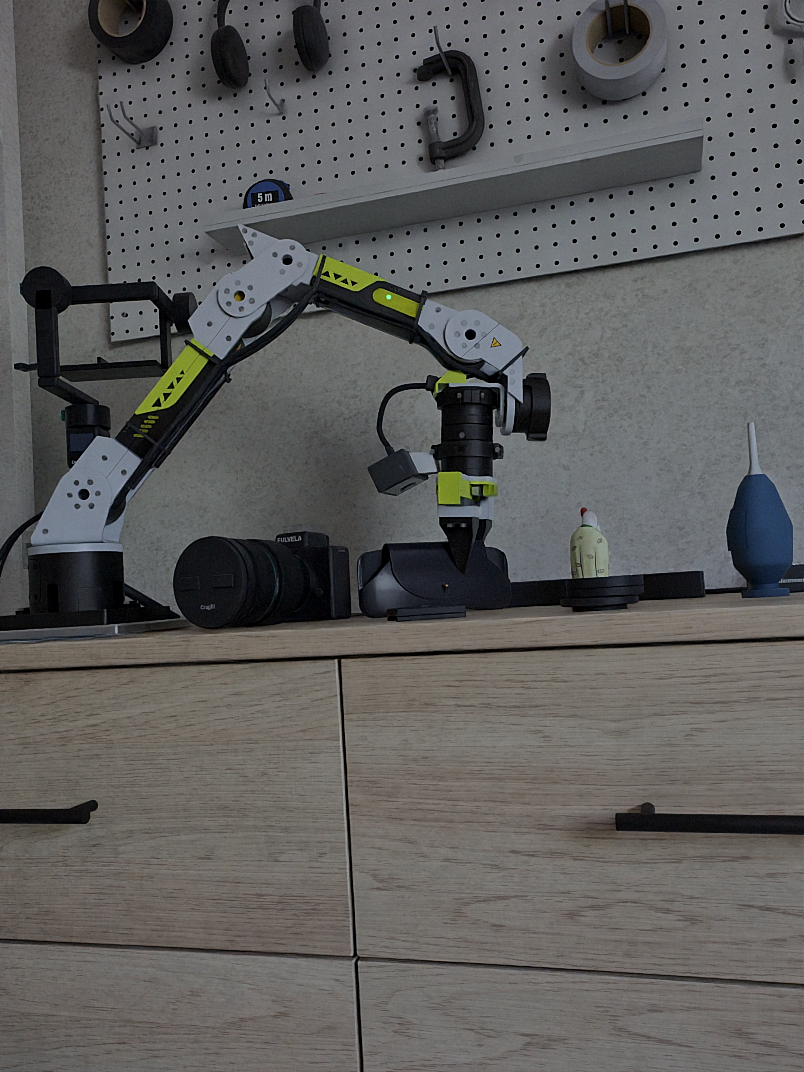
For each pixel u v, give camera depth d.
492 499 1.042
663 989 0.649
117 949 0.774
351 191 1.212
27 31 1.520
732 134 1.172
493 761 0.690
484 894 0.687
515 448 1.258
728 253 1.190
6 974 0.803
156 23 1.377
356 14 1.328
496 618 0.698
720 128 1.176
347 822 0.726
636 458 1.211
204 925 0.752
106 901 0.779
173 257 1.397
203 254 1.383
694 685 0.651
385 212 1.244
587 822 0.668
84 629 0.863
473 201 1.226
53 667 0.792
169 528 1.407
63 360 1.475
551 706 0.679
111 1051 0.771
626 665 0.665
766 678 0.638
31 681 0.810
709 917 0.642
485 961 0.685
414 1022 0.699
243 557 0.850
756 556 0.842
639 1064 0.651
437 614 0.777
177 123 1.405
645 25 1.175
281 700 0.741
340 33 1.334
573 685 0.675
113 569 0.953
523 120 1.250
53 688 0.803
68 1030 0.784
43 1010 0.791
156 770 0.771
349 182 1.320
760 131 1.162
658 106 1.200
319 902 0.724
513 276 1.245
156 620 0.978
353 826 0.719
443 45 1.288
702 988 0.641
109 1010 0.773
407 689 0.711
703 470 1.186
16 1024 0.798
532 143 1.245
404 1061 0.699
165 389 0.953
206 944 0.751
